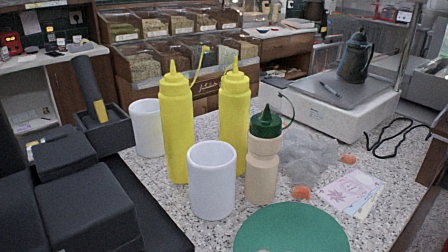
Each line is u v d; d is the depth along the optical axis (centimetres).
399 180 61.9
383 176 63.2
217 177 44.8
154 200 40.0
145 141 64.0
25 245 22.8
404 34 351.6
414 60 125.3
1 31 149.6
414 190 58.7
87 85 46.8
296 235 47.4
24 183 30.2
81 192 29.6
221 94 52.2
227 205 49.3
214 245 45.5
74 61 46.4
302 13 325.6
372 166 66.7
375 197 56.6
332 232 47.6
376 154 71.5
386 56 140.9
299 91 81.1
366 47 81.0
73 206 27.7
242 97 51.5
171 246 33.1
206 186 45.6
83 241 25.7
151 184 58.5
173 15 220.7
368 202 55.3
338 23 415.3
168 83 48.9
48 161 31.9
